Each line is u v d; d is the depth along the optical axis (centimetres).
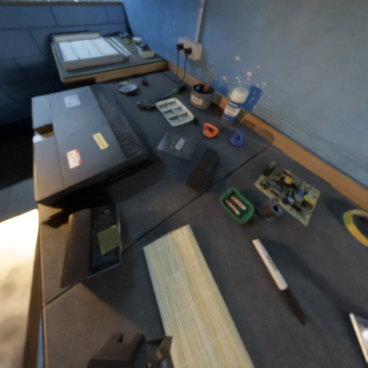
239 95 54.5
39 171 38.6
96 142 46.4
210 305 27.8
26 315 31.5
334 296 30.2
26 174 121.0
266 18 46.5
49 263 31.1
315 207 42.4
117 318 26.6
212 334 25.6
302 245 35.9
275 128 58.0
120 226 36.5
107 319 26.5
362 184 42.9
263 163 51.9
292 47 44.0
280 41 45.8
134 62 92.9
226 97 70.7
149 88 82.8
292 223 39.1
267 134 59.1
